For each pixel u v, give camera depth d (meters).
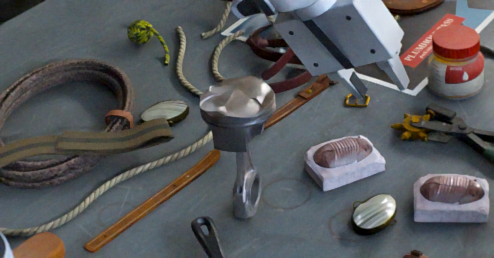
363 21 1.180
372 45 1.202
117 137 1.506
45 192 1.479
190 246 1.364
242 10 1.225
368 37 1.195
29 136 1.590
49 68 1.666
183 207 1.428
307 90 1.604
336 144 1.448
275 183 1.450
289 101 1.596
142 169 1.490
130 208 1.436
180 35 1.766
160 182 1.475
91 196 1.449
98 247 1.373
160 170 1.496
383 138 1.508
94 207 1.444
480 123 1.515
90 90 1.675
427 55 1.665
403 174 1.440
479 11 1.758
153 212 1.425
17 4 3.774
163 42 1.734
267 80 1.651
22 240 1.402
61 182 1.486
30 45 1.804
